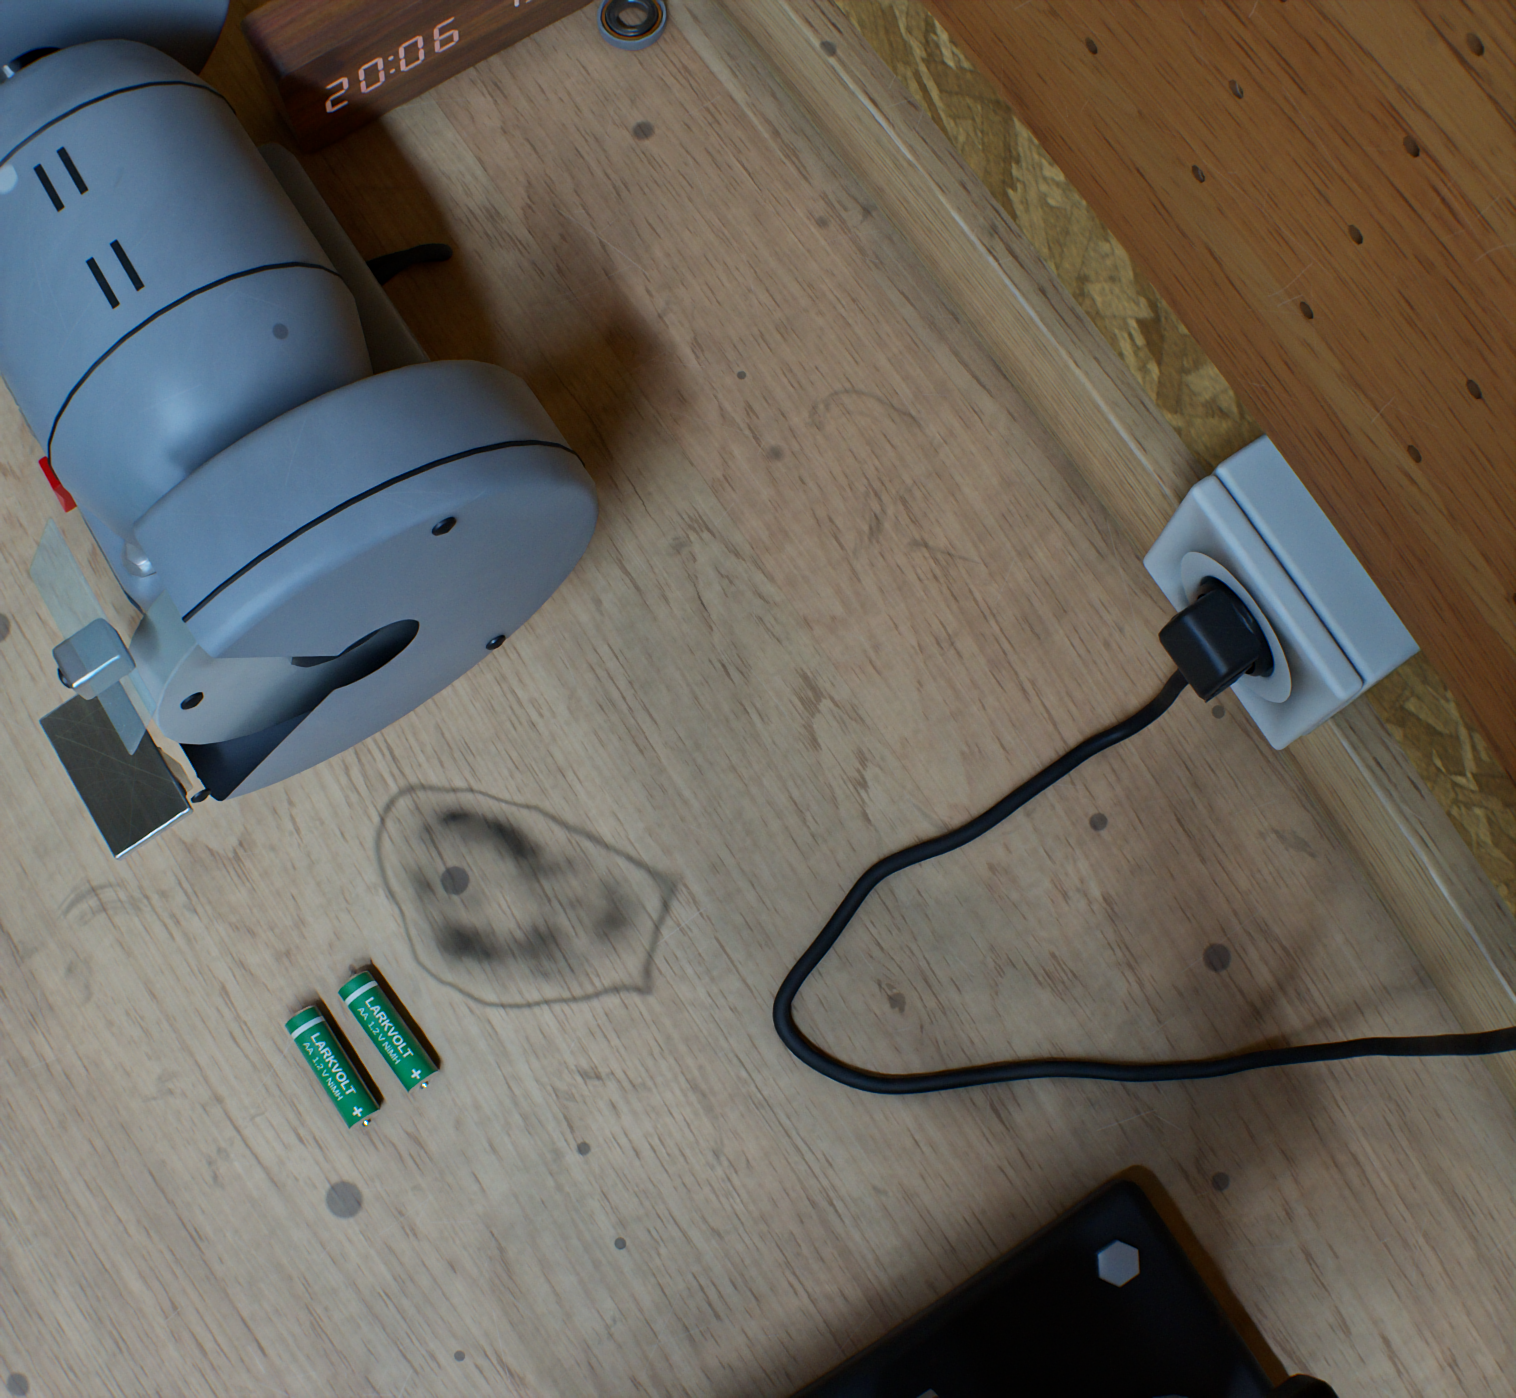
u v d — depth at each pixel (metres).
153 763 0.685
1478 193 0.422
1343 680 0.616
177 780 0.724
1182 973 0.768
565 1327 0.740
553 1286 0.743
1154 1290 0.714
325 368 0.655
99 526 0.754
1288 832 0.780
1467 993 0.735
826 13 0.782
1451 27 0.391
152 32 0.742
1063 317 0.752
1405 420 0.518
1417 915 0.741
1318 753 0.745
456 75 0.854
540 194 0.840
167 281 0.633
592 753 0.788
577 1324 0.740
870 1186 0.751
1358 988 0.766
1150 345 0.716
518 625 0.743
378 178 0.843
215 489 0.582
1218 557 0.642
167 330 0.629
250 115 0.851
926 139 0.769
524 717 0.791
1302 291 0.529
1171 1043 0.762
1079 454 0.796
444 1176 0.752
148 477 0.641
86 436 0.642
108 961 0.770
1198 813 0.782
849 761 0.787
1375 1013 0.764
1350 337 0.520
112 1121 0.756
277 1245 0.746
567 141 0.846
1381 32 0.417
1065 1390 0.707
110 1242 0.746
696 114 0.848
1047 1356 0.710
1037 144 0.698
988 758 0.787
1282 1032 0.763
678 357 0.823
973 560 0.804
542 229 0.837
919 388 0.820
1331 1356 0.734
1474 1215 0.745
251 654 0.600
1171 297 0.608
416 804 0.784
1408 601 0.580
